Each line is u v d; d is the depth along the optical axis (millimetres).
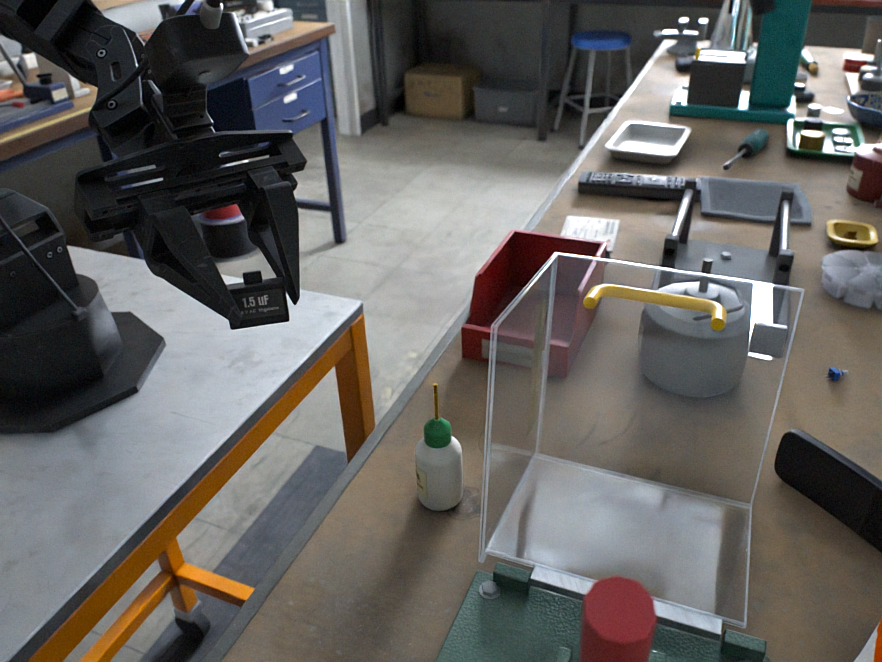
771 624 478
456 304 2536
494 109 4288
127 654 1417
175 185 458
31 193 2300
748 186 1119
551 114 4459
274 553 1621
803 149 1221
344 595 509
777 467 589
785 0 1319
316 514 576
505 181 3519
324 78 2632
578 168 1217
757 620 481
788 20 1333
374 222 3154
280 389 724
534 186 3453
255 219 506
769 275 859
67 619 516
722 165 1211
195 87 452
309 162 3845
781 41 1355
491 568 525
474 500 582
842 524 548
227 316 455
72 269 727
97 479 613
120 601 1524
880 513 517
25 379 684
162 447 646
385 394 2111
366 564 532
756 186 1117
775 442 629
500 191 3412
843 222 974
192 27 400
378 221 3161
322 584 518
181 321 830
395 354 2284
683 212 838
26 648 482
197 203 488
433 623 488
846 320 792
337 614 496
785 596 496
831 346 751
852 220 1012
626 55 3768
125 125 478
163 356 770
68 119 1631
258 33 2350
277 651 473
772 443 628
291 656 470
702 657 449
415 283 2674
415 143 4058
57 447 650
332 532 559
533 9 4331
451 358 754
